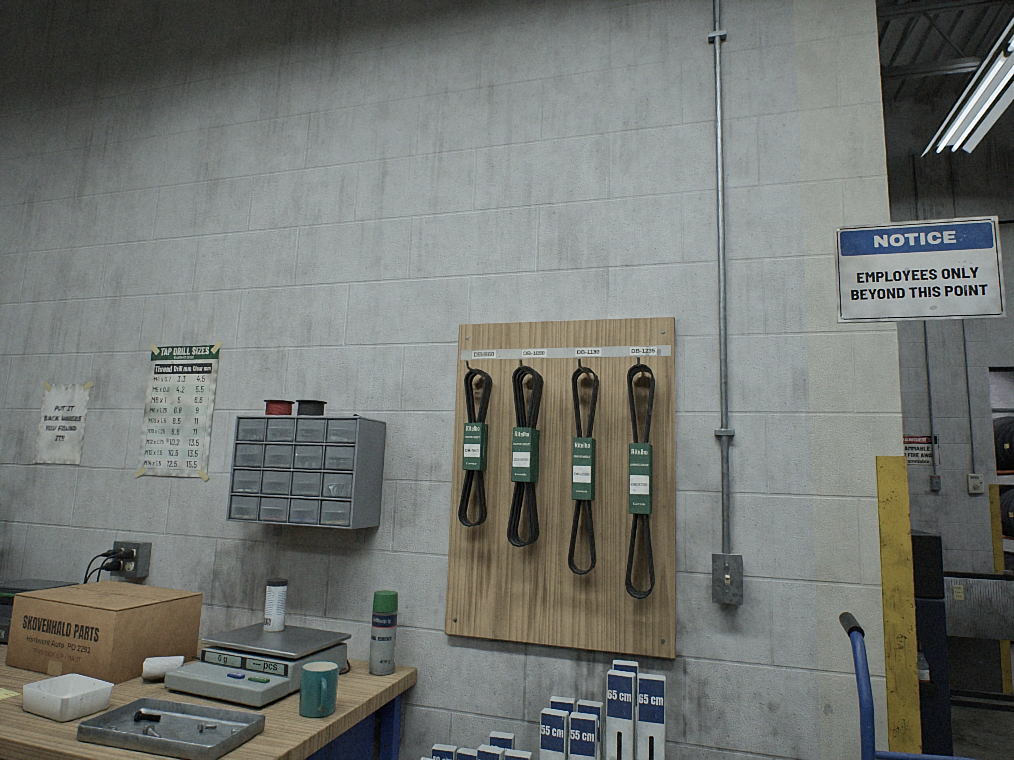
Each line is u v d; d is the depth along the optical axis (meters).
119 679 1.533
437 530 1.810
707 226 1.728
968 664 4.729
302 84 2.196
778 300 1.647
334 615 1.858
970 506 4.882
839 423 1.563
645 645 1.588
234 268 2.156
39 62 2.606
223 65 2.314
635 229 1.784
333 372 1.985
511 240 1.885
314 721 1.350
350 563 1.870
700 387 1.669
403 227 1.995
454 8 2.069
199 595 1.769
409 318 1.939
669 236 1.754
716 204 1.731
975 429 4.952
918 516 4.971
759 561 1.565
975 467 4.913
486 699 1.699
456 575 1.752
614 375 1.715
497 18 2.017
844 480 1.540
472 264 1.908
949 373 5.062
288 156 2.165
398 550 1.834
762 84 1.746
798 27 1.742
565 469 1.713
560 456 1.722
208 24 2.367
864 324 1.581
